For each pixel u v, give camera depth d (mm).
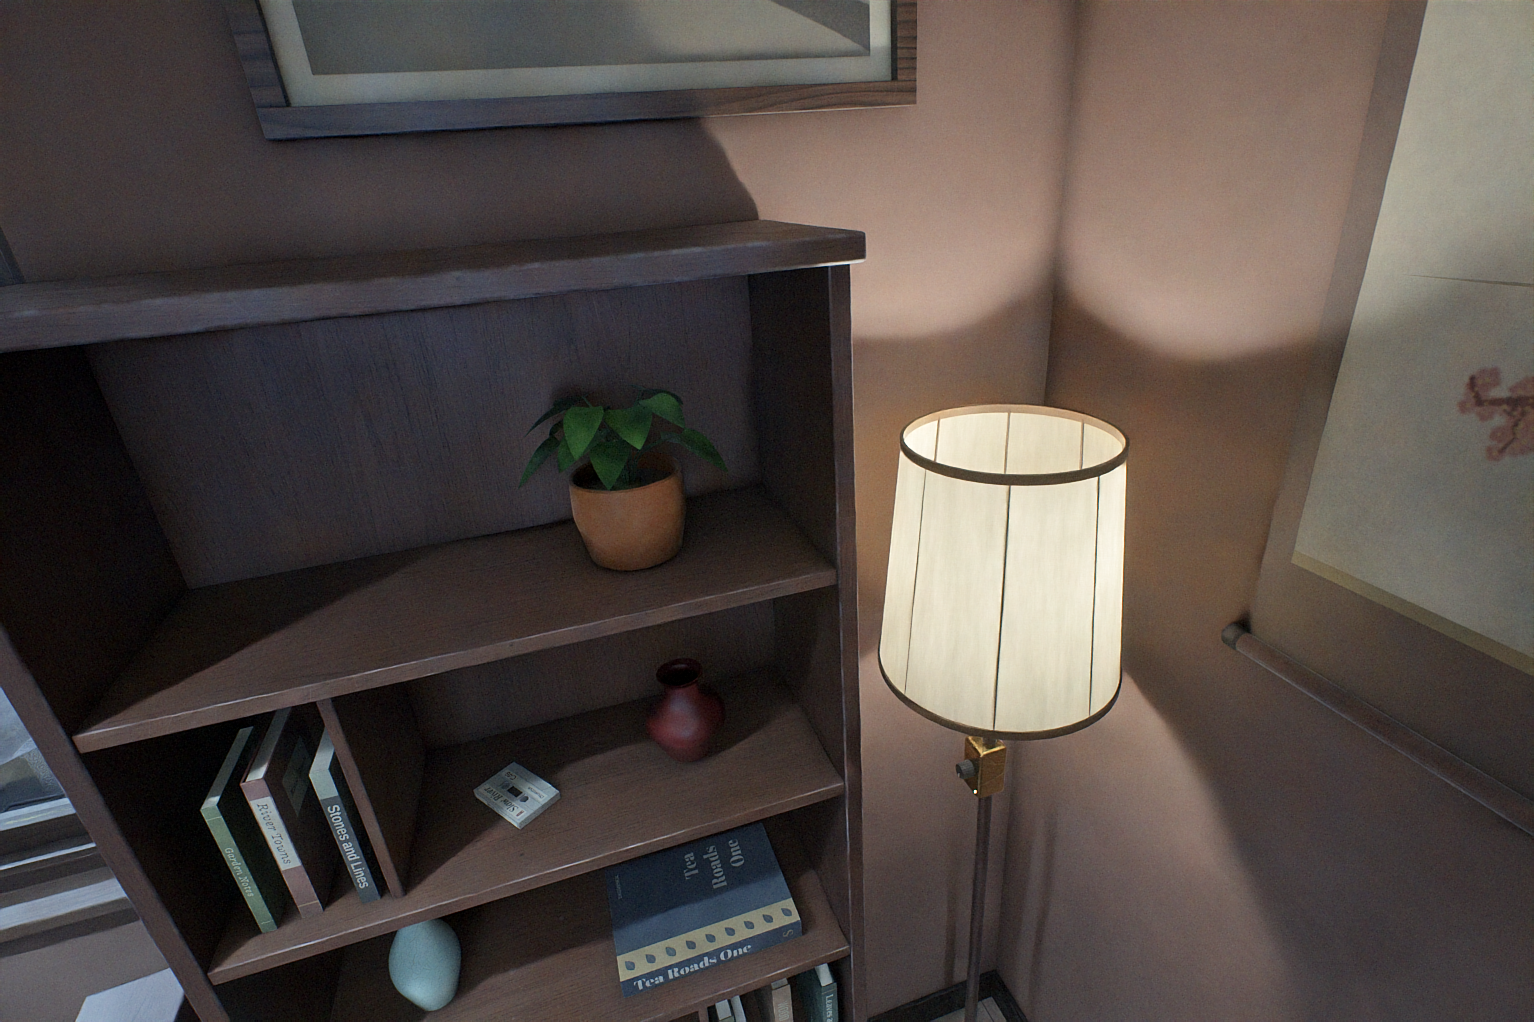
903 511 954
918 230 1052
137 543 826
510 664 1087
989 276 1113
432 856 922
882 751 1414
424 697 1065
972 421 1078
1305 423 795
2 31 700
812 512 907
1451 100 625
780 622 1163
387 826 855
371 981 1119
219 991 817
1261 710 932
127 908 1024
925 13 948
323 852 890
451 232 875
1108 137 996
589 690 1145
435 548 974
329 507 930
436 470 953
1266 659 878
